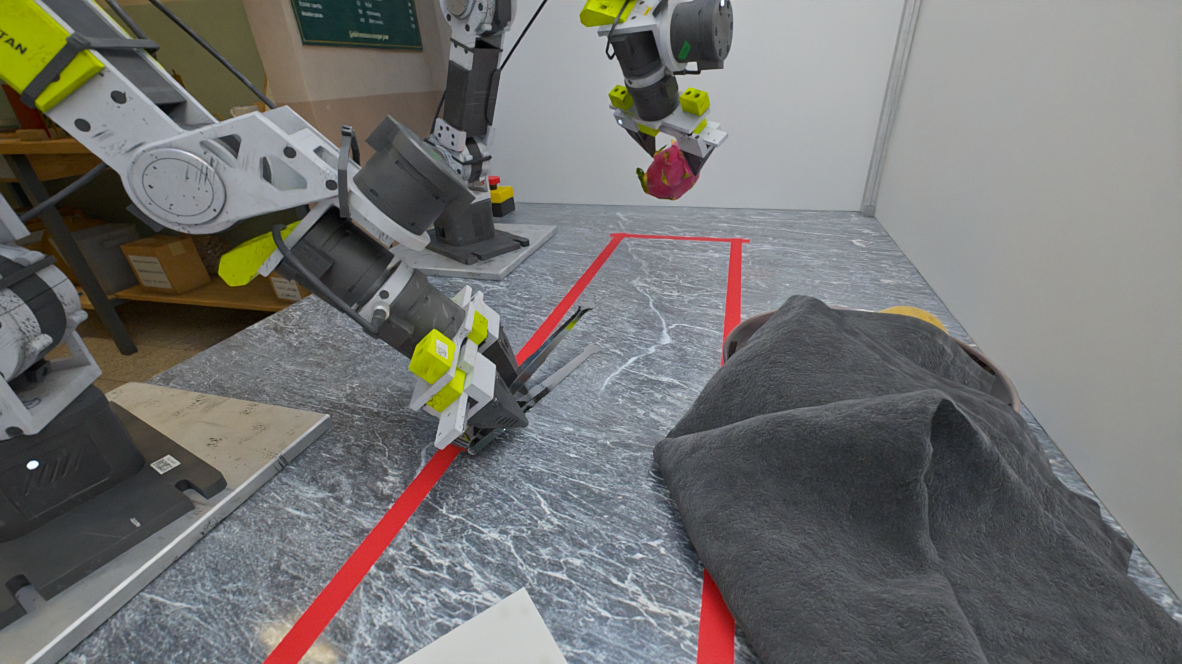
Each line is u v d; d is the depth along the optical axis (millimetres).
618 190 1098
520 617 276
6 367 287
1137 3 340
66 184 2491
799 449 291
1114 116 351
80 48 233
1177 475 277
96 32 261
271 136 273
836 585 247
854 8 836
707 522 290
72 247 1851
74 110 248
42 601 284
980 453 281
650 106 603
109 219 2533
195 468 364
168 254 1900
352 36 1387
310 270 311
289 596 295
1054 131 418
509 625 272
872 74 873
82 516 327
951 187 612
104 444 341
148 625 283
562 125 1064
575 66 1001
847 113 911
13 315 283
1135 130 331
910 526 267
